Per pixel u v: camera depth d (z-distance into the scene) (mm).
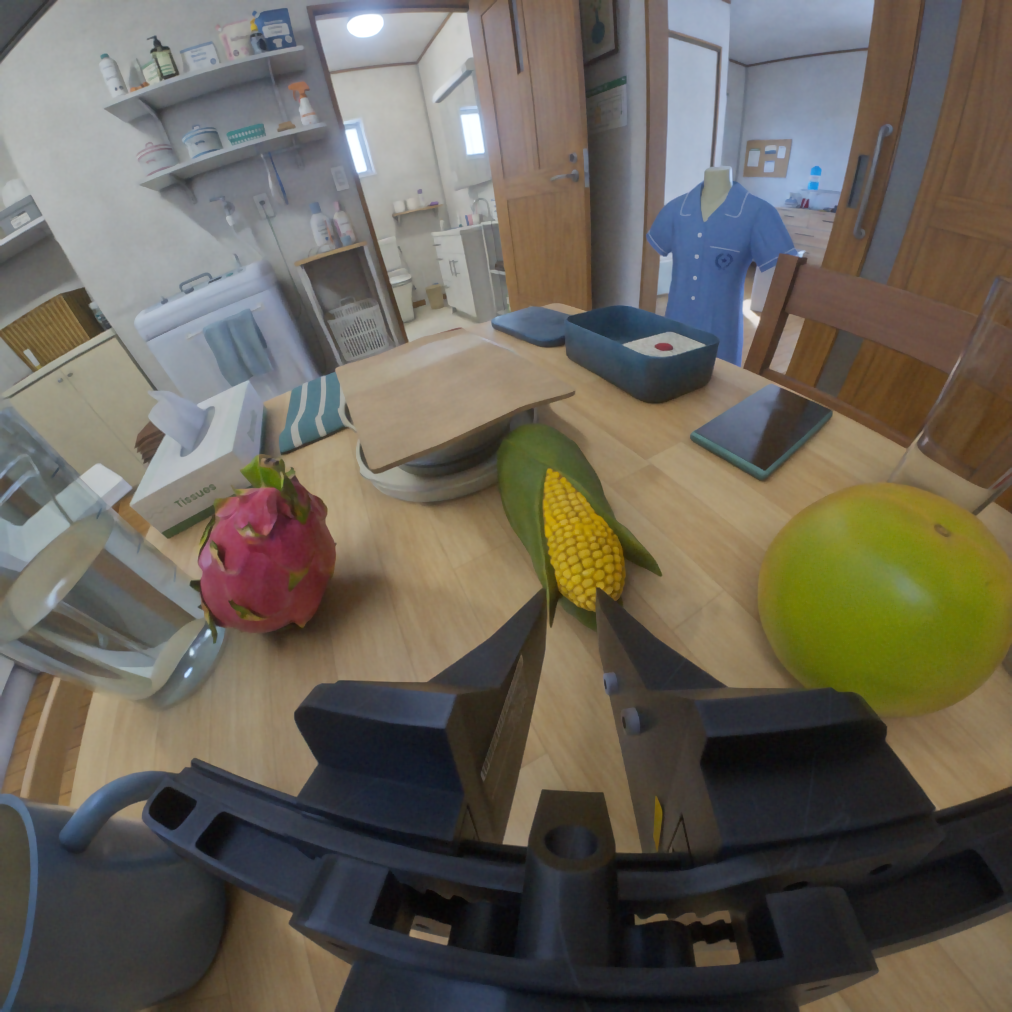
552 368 406
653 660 70
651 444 277
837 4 1095
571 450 198
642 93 1041
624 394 341
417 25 1640
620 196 1445
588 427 306
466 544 228
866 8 1030
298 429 360
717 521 212
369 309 1596
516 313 557
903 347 321
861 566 91
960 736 96
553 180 1328
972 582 69
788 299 435
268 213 1363
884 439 242
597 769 128
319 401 432
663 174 1269
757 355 508
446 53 1848
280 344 1328
